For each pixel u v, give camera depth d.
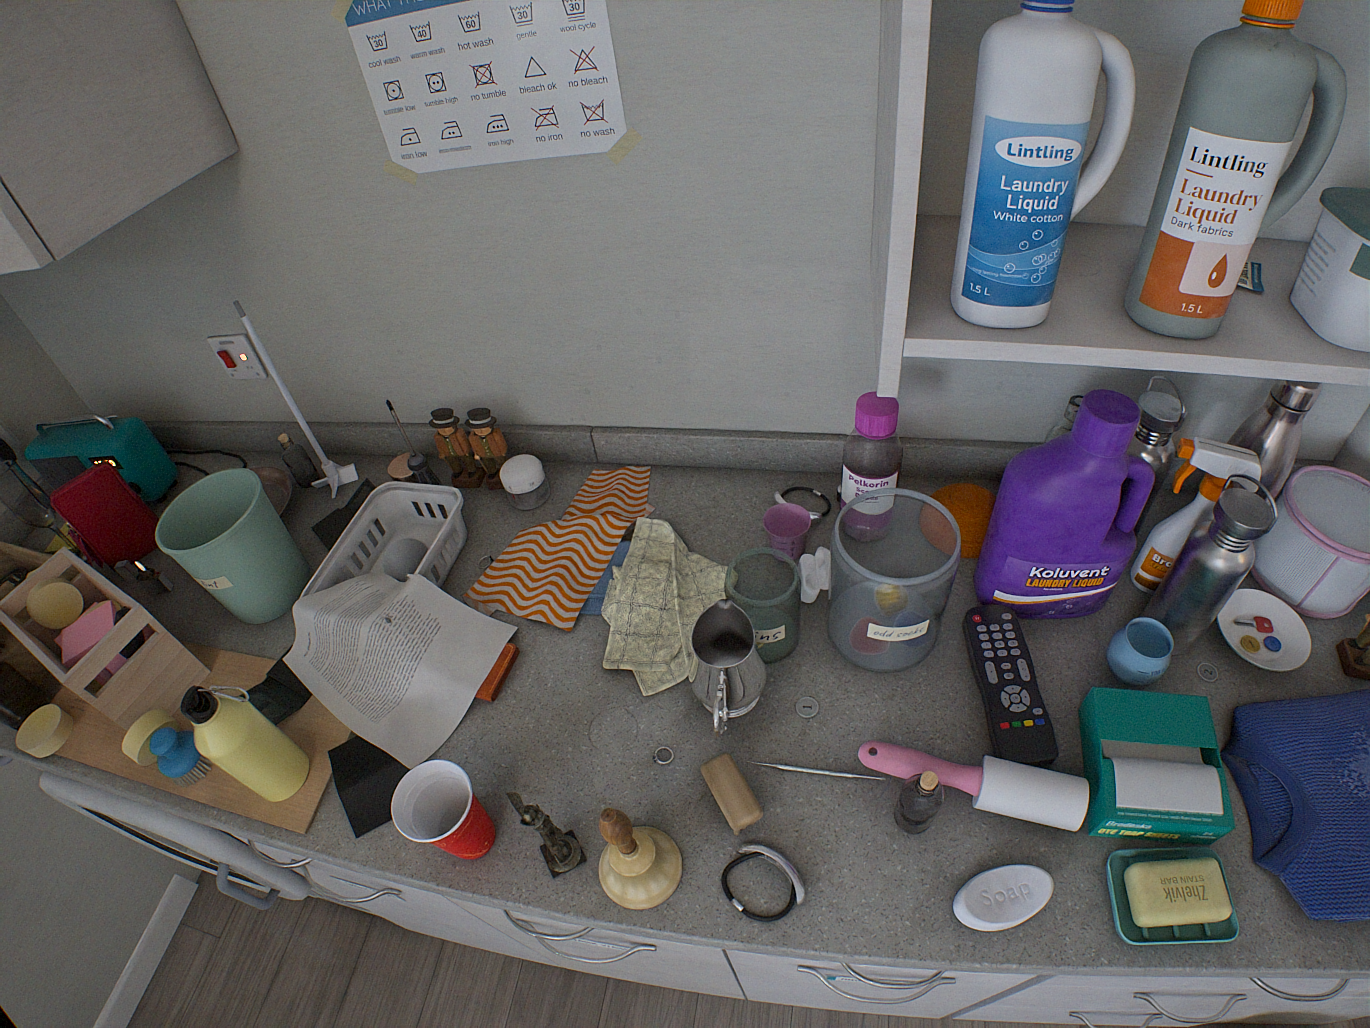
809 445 0.964
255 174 0.788
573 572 0.877
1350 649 0.680
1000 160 0.452
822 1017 1.205
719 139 0.700
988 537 0.764
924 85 0.407
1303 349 0.503
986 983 0.736
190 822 0.914
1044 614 0.775
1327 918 0.495
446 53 0.661
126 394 1.143
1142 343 0.522
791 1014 1.215
